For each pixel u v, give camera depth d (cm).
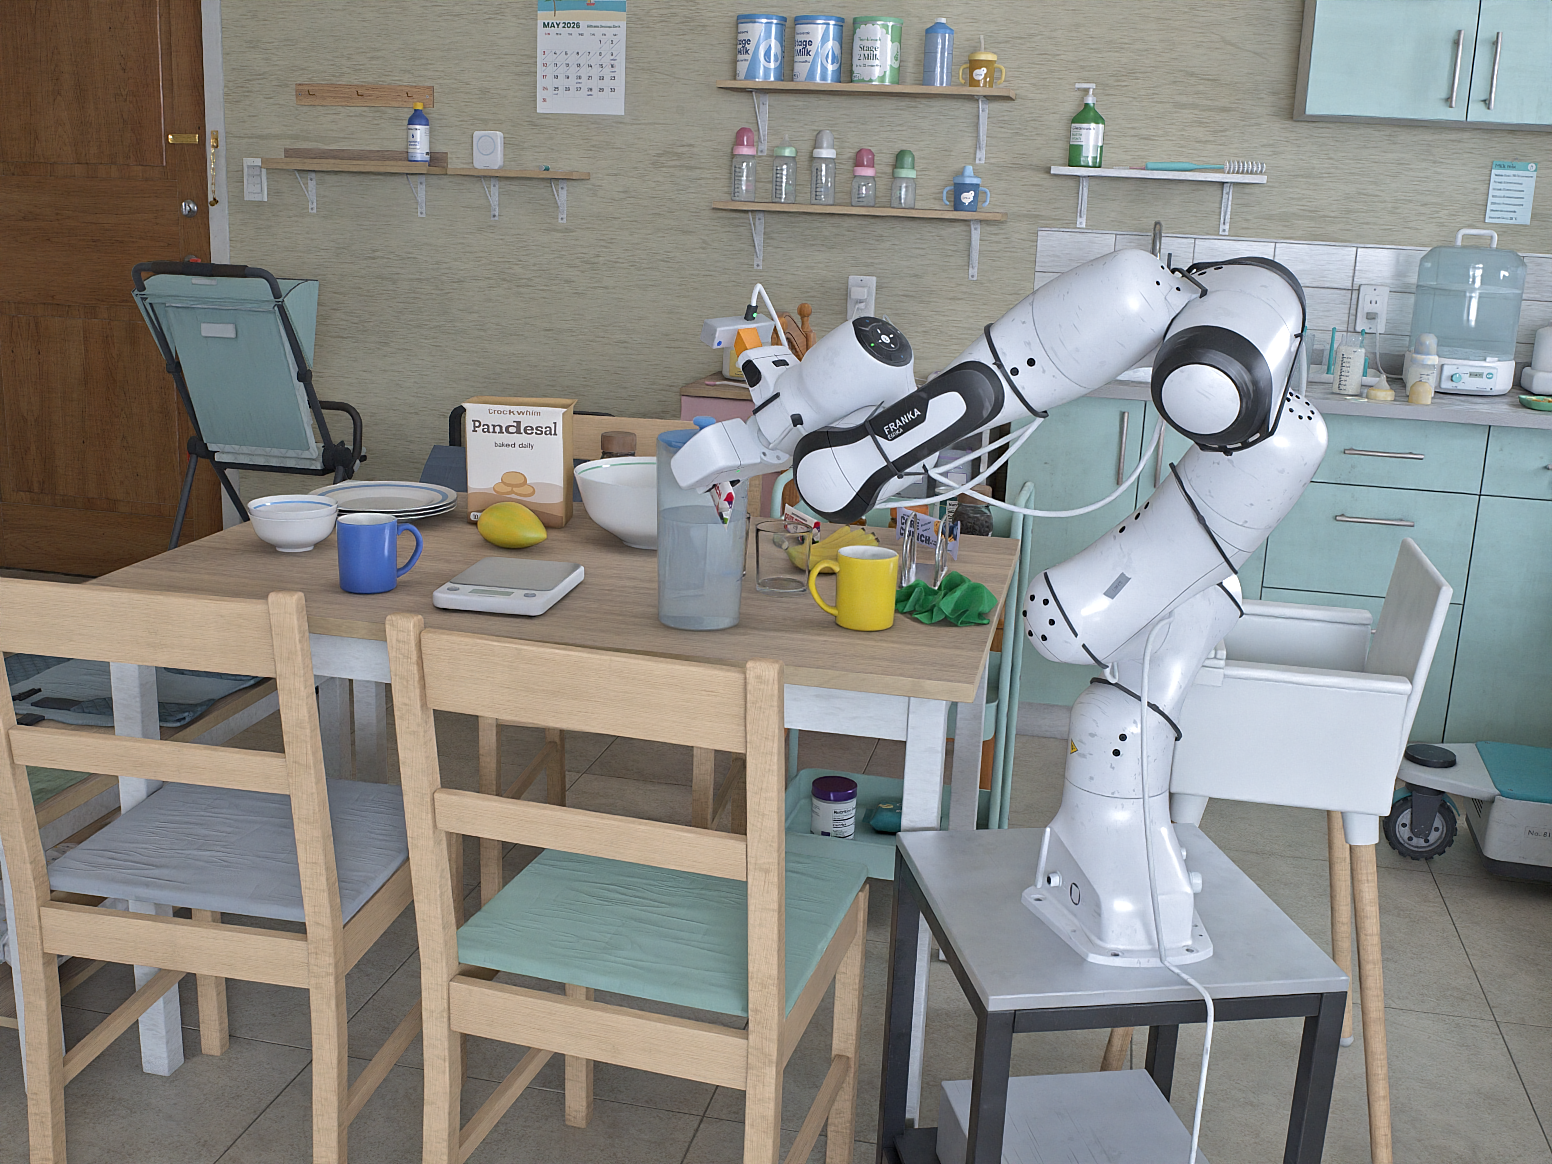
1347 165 383.0
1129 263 138.1
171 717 236.2
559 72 419.1
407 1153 209.4
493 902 183.6
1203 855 181.9
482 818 161.1
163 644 166.7
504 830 160.8
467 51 423.7
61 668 259.9
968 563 237.5
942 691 180.8
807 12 402.2
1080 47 390.0
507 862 300.1
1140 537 151.0
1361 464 345.5
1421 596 199.8
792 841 282.1
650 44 412.7
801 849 282.1
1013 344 144.4
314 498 234.8
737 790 307.7
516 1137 214.1
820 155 395.9
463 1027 171.0
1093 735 161.0
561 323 436.2
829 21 386.9
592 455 298.6
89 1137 208.9
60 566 491.0
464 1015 170.6
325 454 398.9
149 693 211.2
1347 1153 217.1
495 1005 169.1
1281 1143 219.1
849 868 196.8
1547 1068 240.2
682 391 391.8
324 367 454.8
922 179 406.0
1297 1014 154.4
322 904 174.6
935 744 186.2
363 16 427.6
